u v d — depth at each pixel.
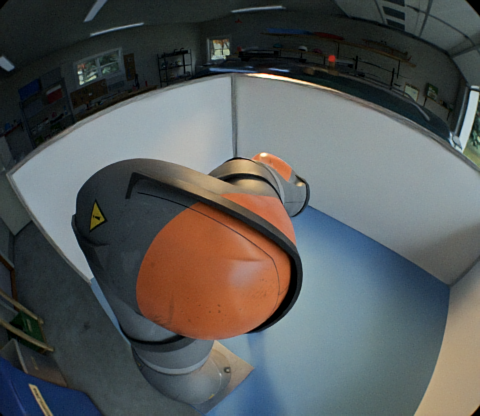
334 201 1.175
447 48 0.812
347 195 1.088
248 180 0.244
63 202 0.663
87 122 0.599
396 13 0.859
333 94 0.811
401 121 0.649
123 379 1.003
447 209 0.645
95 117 0.617
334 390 0.535
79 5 0.792
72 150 0.612
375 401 0.430
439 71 1.590
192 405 0.517
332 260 1.023
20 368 0.491
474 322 0.321
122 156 0.831
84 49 2.634
